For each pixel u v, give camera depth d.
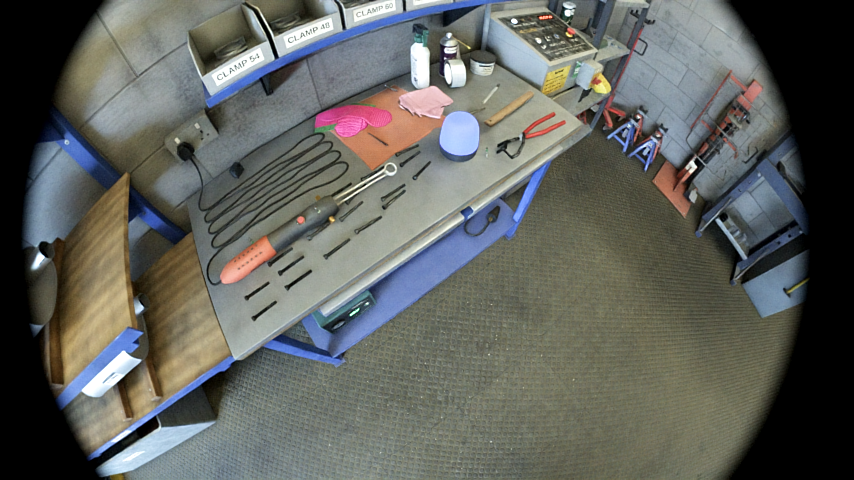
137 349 0.555
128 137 0.493
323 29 0.481
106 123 0.414
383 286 1.393
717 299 1.405
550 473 1.074
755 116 1.017
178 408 0.958
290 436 1.202
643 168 1.964
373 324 1.311
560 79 1.040
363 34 0.777
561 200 1.810
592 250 1.640
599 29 0.953
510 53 1.010
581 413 1.212
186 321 0.697
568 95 1.178
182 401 1.024
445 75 0.962
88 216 0.462
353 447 1.191
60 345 0.297
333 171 0.797
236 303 0.626
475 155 0.811
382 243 0.692
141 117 0.490
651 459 1.001
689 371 1.212
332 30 0.496
